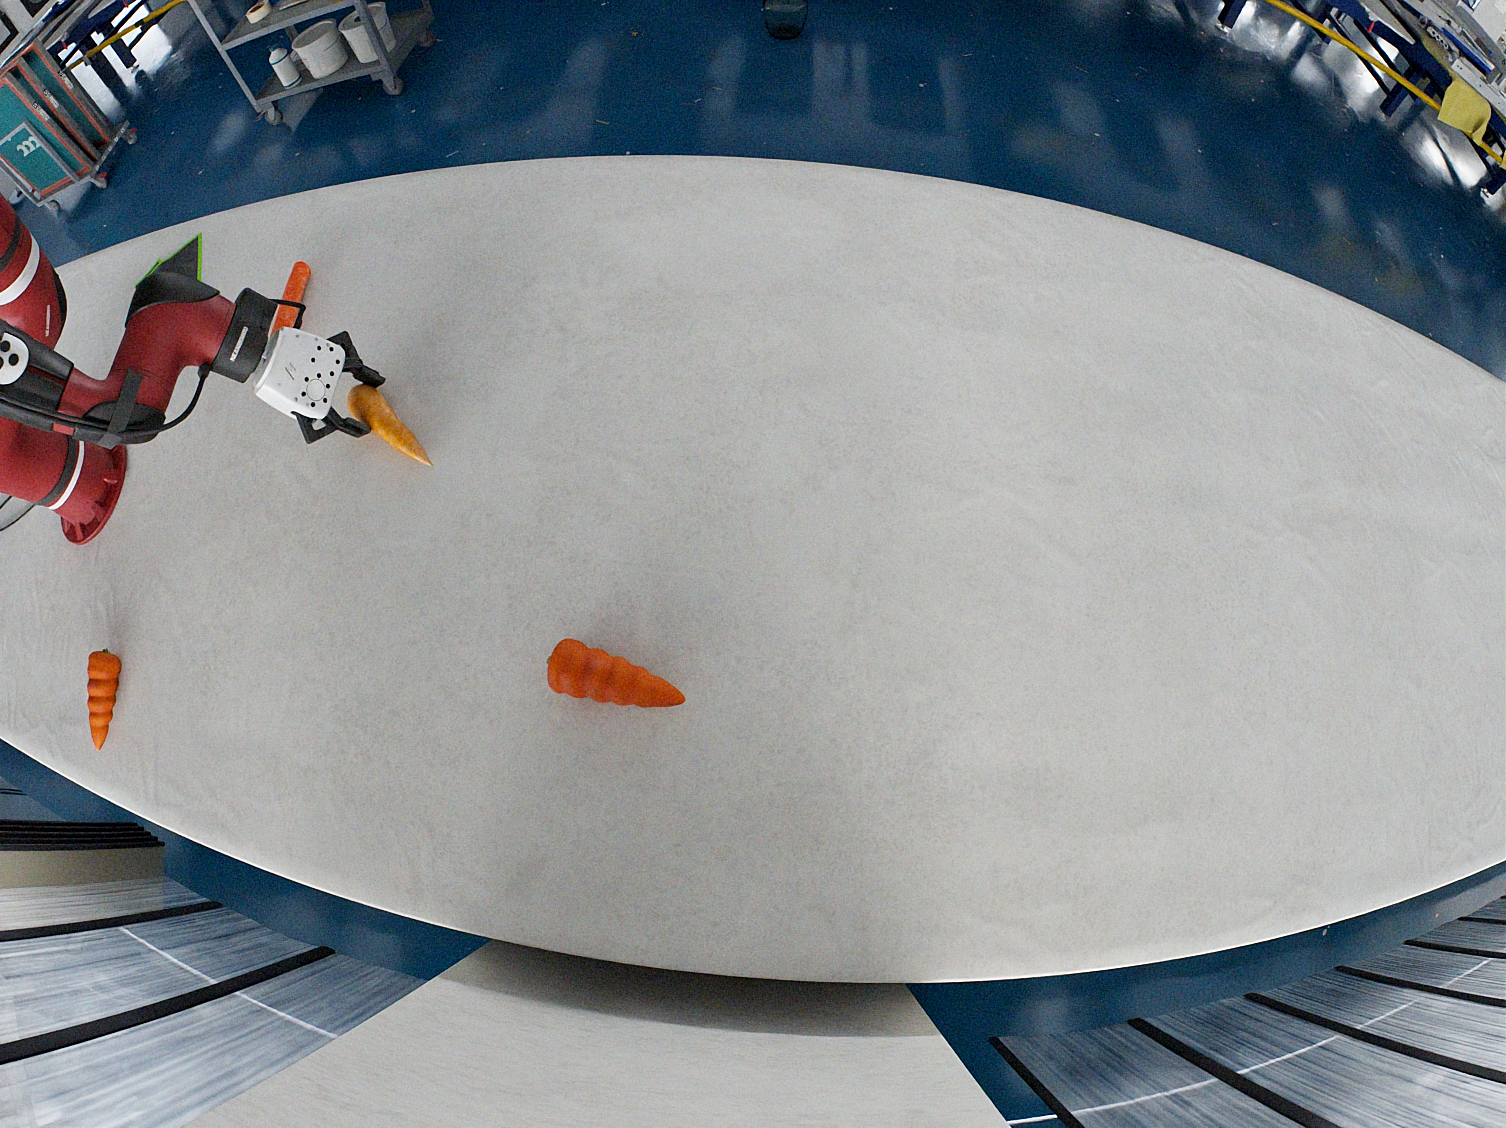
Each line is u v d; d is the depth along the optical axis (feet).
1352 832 2.102
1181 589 2.430
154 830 4.531
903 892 2.153
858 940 2.110
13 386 1.159
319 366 2.278
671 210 2.941
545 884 2.167
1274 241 6.331
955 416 2.631
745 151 6.430
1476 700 2.219
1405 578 2.427
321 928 4.390
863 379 2.677
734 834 2.219
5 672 2.329
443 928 4.440
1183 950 2.031
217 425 2.691
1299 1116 1.862
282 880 4.486
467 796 2.251
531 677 2.365
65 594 2.460
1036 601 2.424
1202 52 7.644
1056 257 2.881
